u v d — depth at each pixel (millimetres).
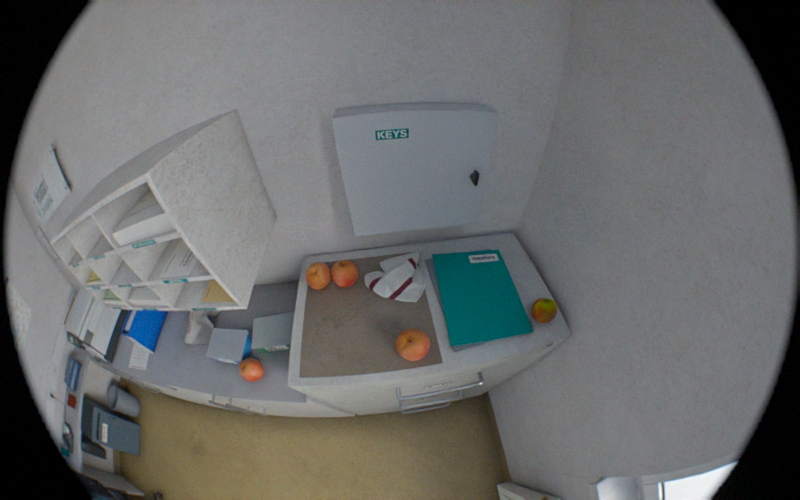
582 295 519
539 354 622
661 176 249
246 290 432
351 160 479
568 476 419
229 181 395
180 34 215
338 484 885
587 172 454
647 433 214
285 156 522
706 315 156
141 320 554
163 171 211
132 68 197
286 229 689
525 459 715
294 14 287
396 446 1078
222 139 358
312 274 625
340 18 316
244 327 713
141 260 308
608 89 310
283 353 657
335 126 418
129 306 368
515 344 534
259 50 324
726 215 116
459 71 431
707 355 133
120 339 685
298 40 332
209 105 373
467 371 550
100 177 335
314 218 677
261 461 917
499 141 574
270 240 709
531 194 716
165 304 389
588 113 395
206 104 368
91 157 269
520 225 814
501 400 1028
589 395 448
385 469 972
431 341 555
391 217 611
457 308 608
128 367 590
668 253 255
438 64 417
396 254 766
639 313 327
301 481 869
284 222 668
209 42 266
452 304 617
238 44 297
